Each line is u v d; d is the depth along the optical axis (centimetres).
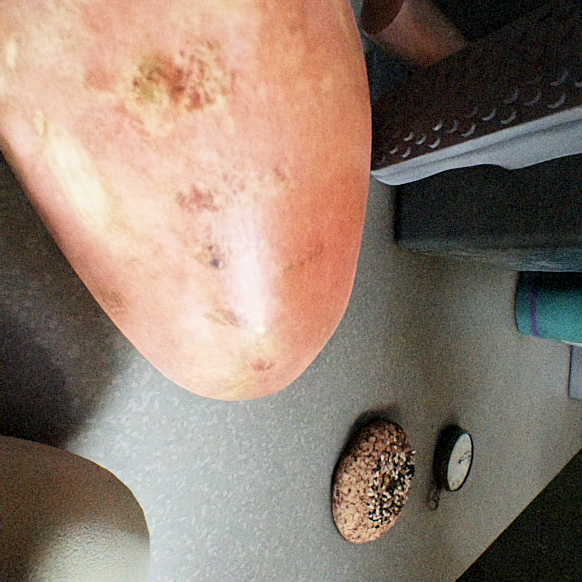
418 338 27.2
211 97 6.3
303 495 20.3
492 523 39.8
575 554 146.8
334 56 7.0
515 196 19.1
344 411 22.2
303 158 7.1
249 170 6.8
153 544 14.8
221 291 7.8
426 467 29.2
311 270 8.4
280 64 6.4
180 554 15.6
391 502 23.3
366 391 23.5
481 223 20.3
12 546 6.8
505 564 164.7
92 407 13.1
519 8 19.2
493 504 39.6
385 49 16.1
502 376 38.7
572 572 147.2
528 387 44.7
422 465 28.8
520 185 19.0
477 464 35.9
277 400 18.7
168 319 8.4
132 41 5.9
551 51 6.9
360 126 8.1
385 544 26.1
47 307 12.0
